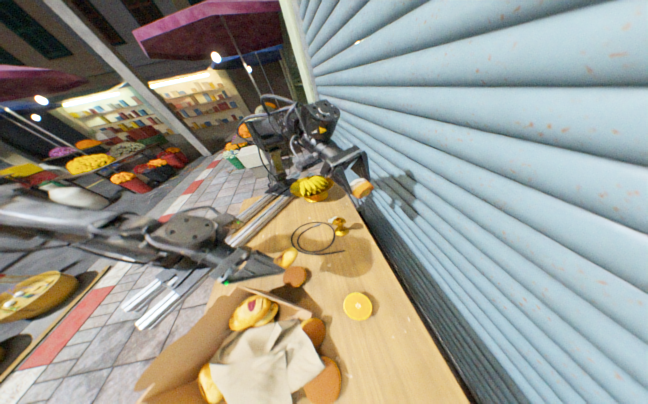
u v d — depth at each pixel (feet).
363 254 1.785
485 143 0.922
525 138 0.769
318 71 4.030
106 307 4.190
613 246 0.615
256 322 1.142
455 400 0.943
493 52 0.744
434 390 0.984
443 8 0.876
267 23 8.217
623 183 0.548
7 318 3.822
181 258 1.766
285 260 1.045
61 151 15.160
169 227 0.747
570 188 0.664
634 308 0.621
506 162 0.847
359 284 1.543
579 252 0.713
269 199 2.907
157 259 1.510
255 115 1.409
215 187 8.850
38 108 16.121
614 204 0.576
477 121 0.918
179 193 9.000
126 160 18.695
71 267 5.637
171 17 4.958
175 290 1.673
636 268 0.579
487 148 0.917
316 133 1.039
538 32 0.606
